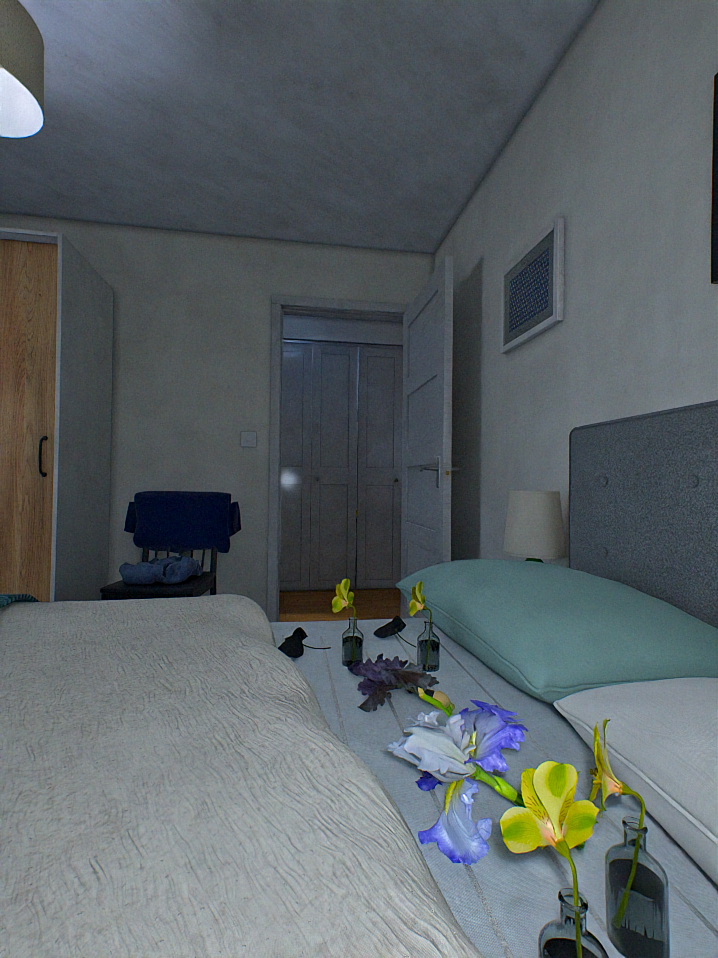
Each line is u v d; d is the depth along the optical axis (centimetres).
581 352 151.0
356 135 202.1
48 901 33.8
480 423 227.6
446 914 31.1
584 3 147.9
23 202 255.5
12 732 55.8
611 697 53.6
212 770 48.5
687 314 111.8
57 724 57.6
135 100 186.2
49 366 212.5
